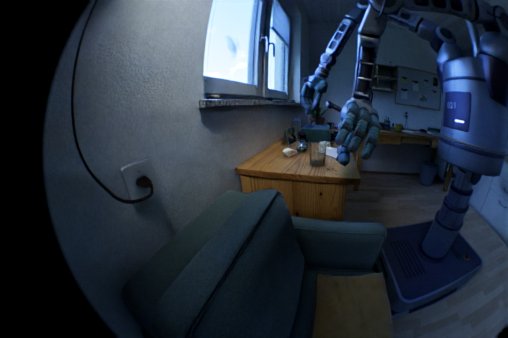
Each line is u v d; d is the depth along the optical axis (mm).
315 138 1049
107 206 126
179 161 343
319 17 1772
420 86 1918
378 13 355
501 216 673
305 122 2162
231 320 114
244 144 690
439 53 496
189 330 69
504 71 186
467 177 454
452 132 446
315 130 1035
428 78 1852
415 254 629
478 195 1114
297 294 328
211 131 470
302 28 1565
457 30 1103
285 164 666
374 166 2390
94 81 79
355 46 1956
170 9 189
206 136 448
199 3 268
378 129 406
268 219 319
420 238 734
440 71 510
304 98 1015
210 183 474
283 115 1214
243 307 143
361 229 483
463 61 327
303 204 611
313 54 2092
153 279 132
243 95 855
